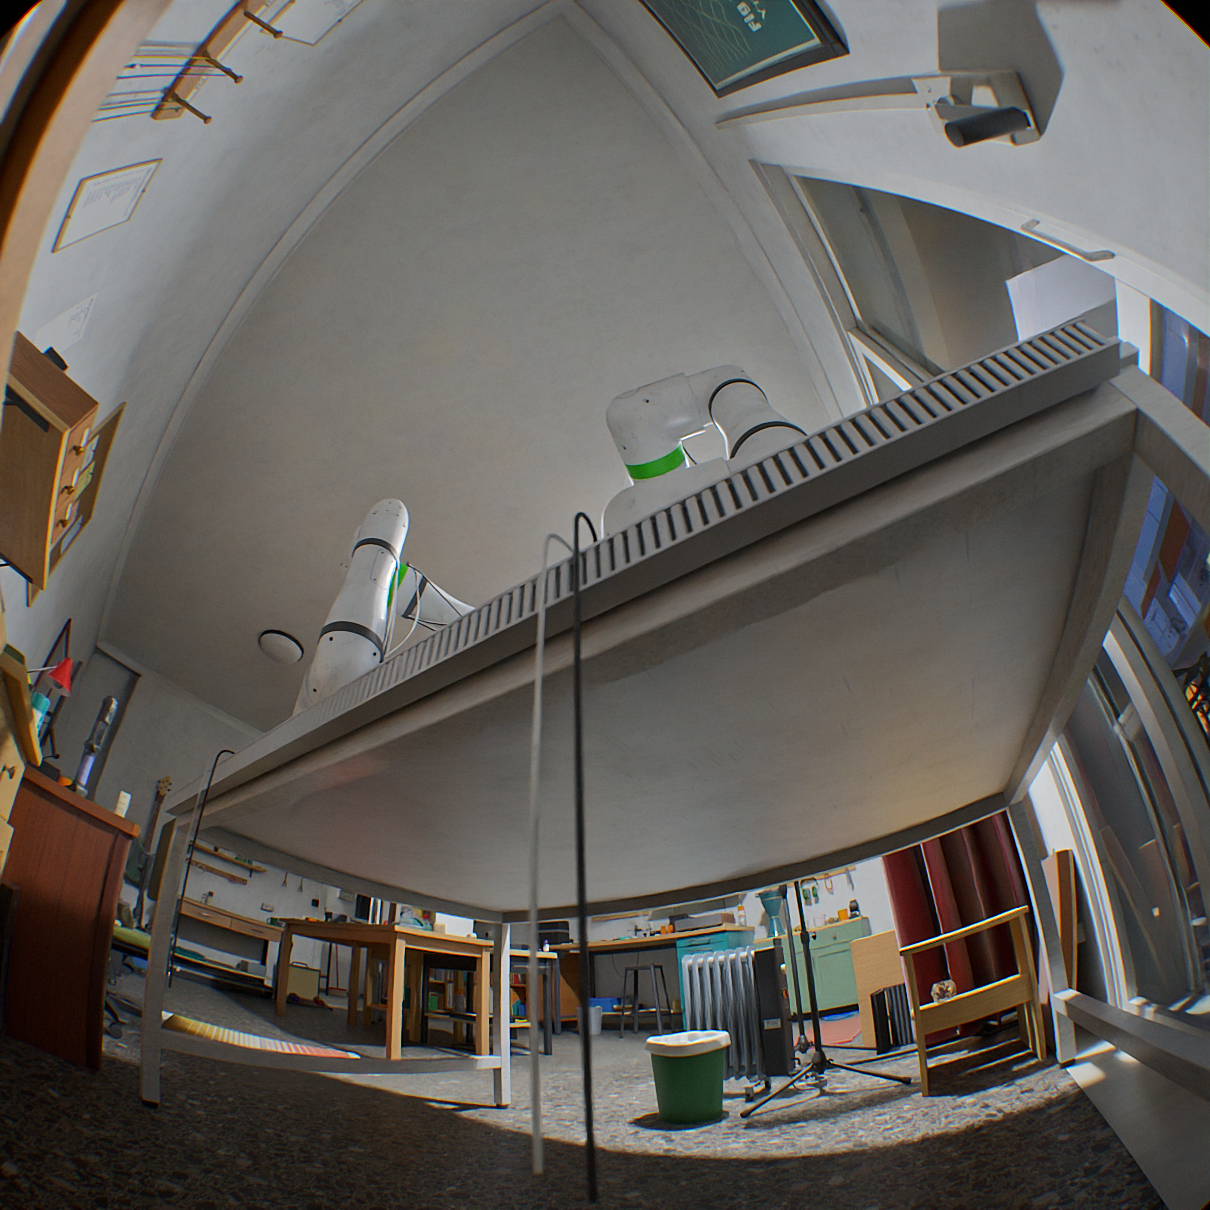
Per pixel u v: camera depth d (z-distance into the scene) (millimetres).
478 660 436
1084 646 431
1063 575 399
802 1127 840
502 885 1302
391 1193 498
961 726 659
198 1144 407
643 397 889
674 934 3631
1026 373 232
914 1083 911
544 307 1913
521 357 2092
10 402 379
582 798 233
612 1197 578
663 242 1697
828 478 300
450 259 1703
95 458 1215
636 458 948
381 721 528
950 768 807
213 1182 302
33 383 427
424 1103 1201
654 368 2160
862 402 1697
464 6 624
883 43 250
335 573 3061
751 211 1398
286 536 2786
